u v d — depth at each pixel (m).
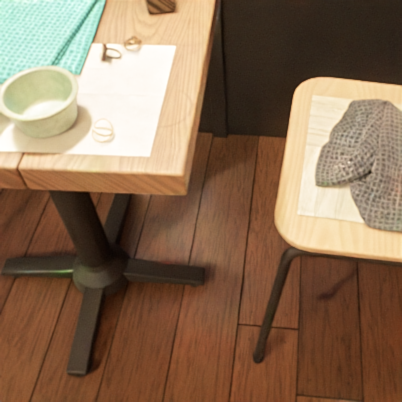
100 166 0.480
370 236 0.791
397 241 0.785
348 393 1.083
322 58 1.323
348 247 0.780
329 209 0.823
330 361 1.126
